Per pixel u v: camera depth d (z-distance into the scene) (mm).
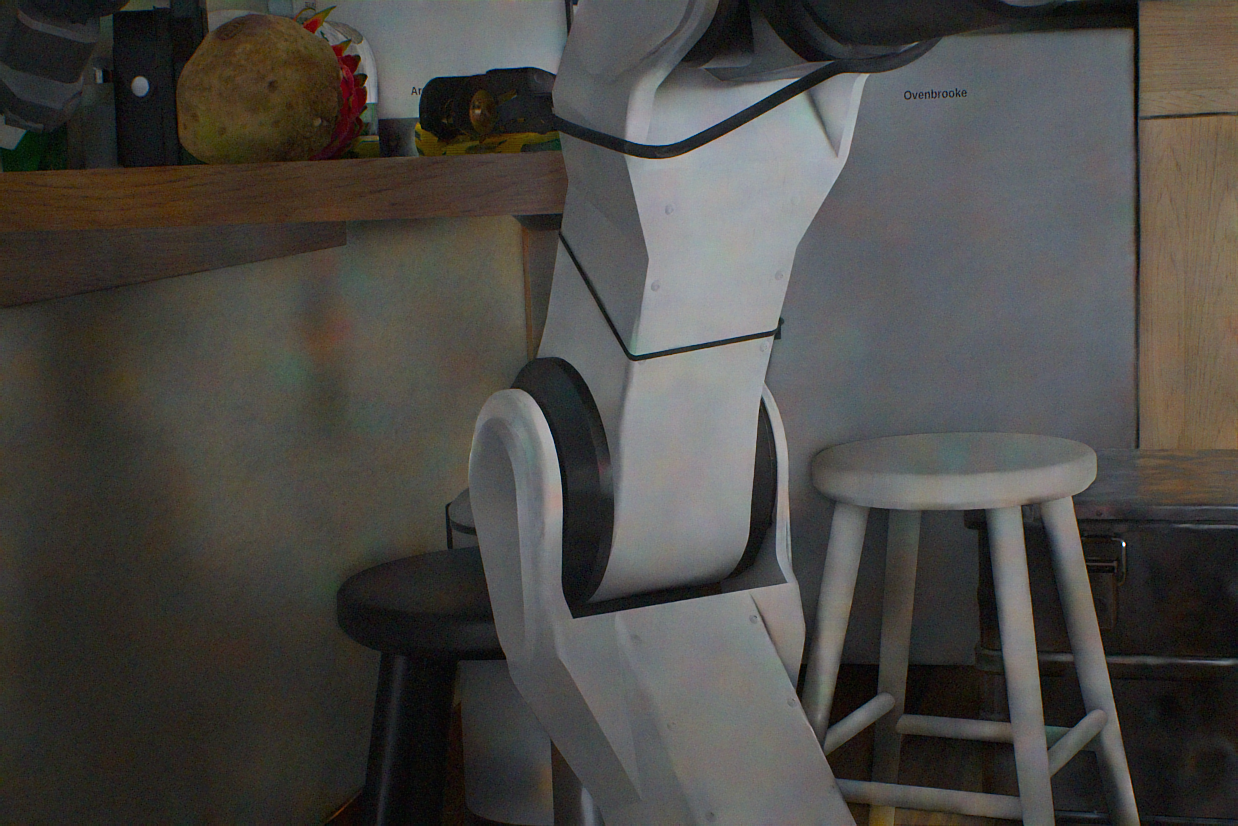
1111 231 3137
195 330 2245
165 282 2179
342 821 2619
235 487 2340
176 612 2202
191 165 1741
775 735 1385
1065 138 3131
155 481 2157
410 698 1707
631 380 1352
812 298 3242
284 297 2470
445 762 1915
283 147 1654
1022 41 3123
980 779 2881
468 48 2300
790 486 3292
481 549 1442
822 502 3286
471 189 1563
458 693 3071
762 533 1451
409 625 1664
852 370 3246
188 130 1663
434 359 2972
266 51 1646
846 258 3222
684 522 1412
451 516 2699
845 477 2227
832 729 2358
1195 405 3188
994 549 2198
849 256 3221
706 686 1389
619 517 1386
